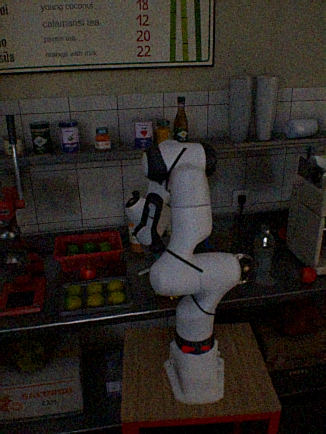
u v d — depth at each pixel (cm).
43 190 184.6
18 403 177.0
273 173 203.3
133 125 169.2
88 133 178.0
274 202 210.3
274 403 114.7
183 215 108.3
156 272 109.9
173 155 113.6
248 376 124.2
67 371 178.8
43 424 181.0
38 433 176.5
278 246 198.2
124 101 175.4
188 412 112.7
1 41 155.6
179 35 167.4
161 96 177.5
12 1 150.5
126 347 136.8
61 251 189.8
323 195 158.7
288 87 187.0
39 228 191.7
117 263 176.0
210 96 181.6
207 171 117.6
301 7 173.1
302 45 180.1
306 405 214.7
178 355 120.7
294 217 183.4
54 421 182.6
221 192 202.1
